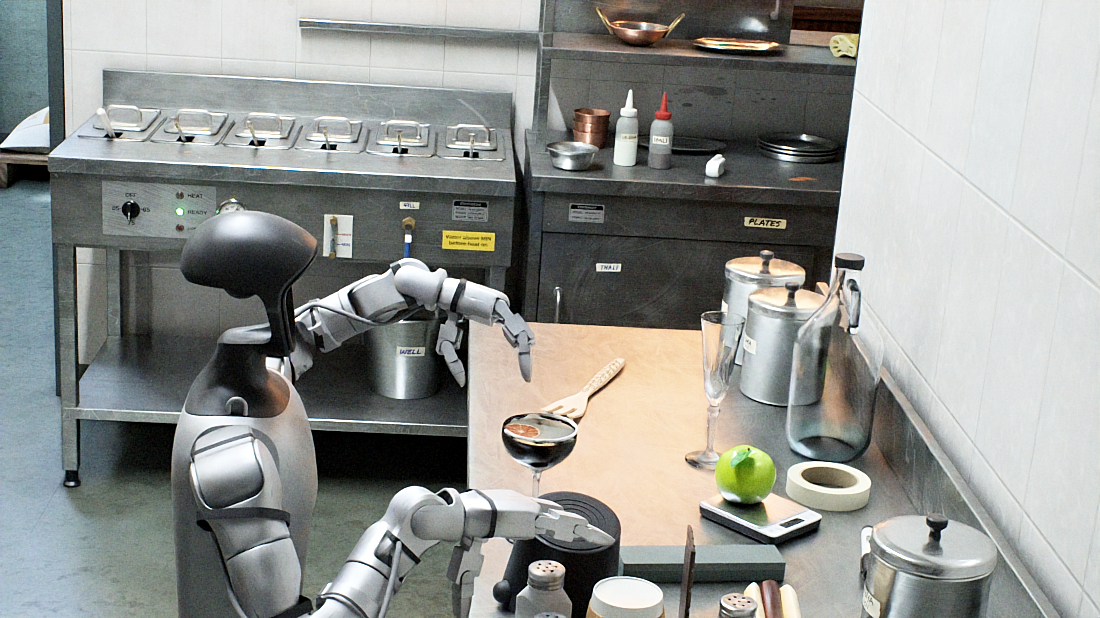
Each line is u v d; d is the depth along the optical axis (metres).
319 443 4.630
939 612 1.760
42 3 7.397
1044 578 1.862
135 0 4.509
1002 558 1.919
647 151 4.432
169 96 4.550
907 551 1.767
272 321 1.718
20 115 7.546
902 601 1.770
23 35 7.437
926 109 2.421
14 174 7.193
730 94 4.641
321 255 4.075
